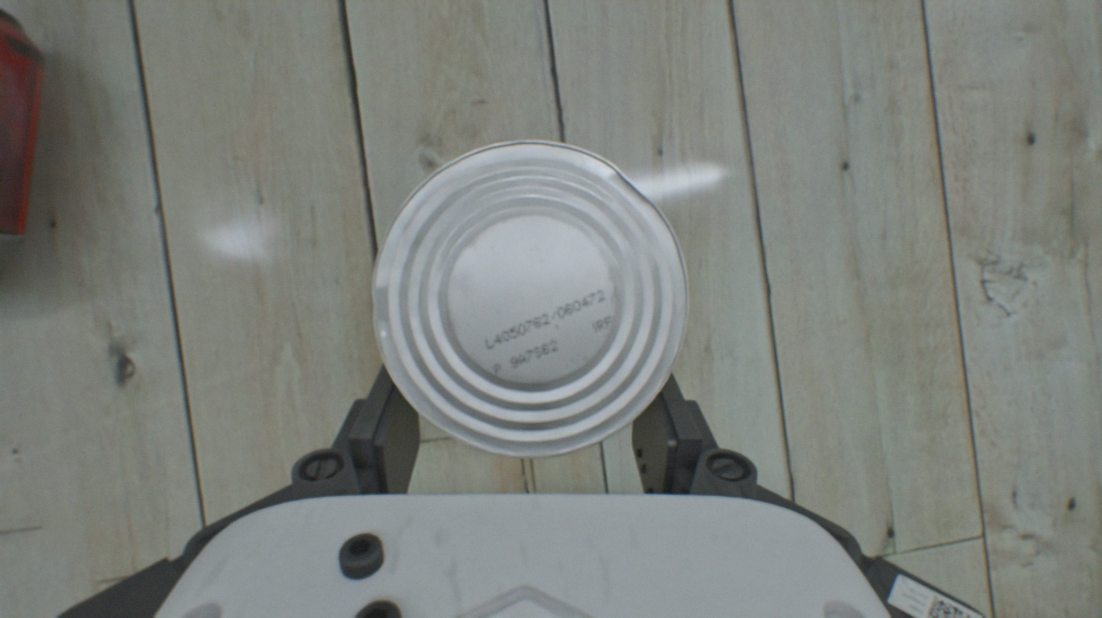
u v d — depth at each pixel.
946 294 0.246
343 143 0.234
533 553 0.081
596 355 0.138
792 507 0.118
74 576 0.231
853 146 0.244
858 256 0.244
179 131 0.231
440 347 0.136
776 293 0.243
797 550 0.083
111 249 0.230
